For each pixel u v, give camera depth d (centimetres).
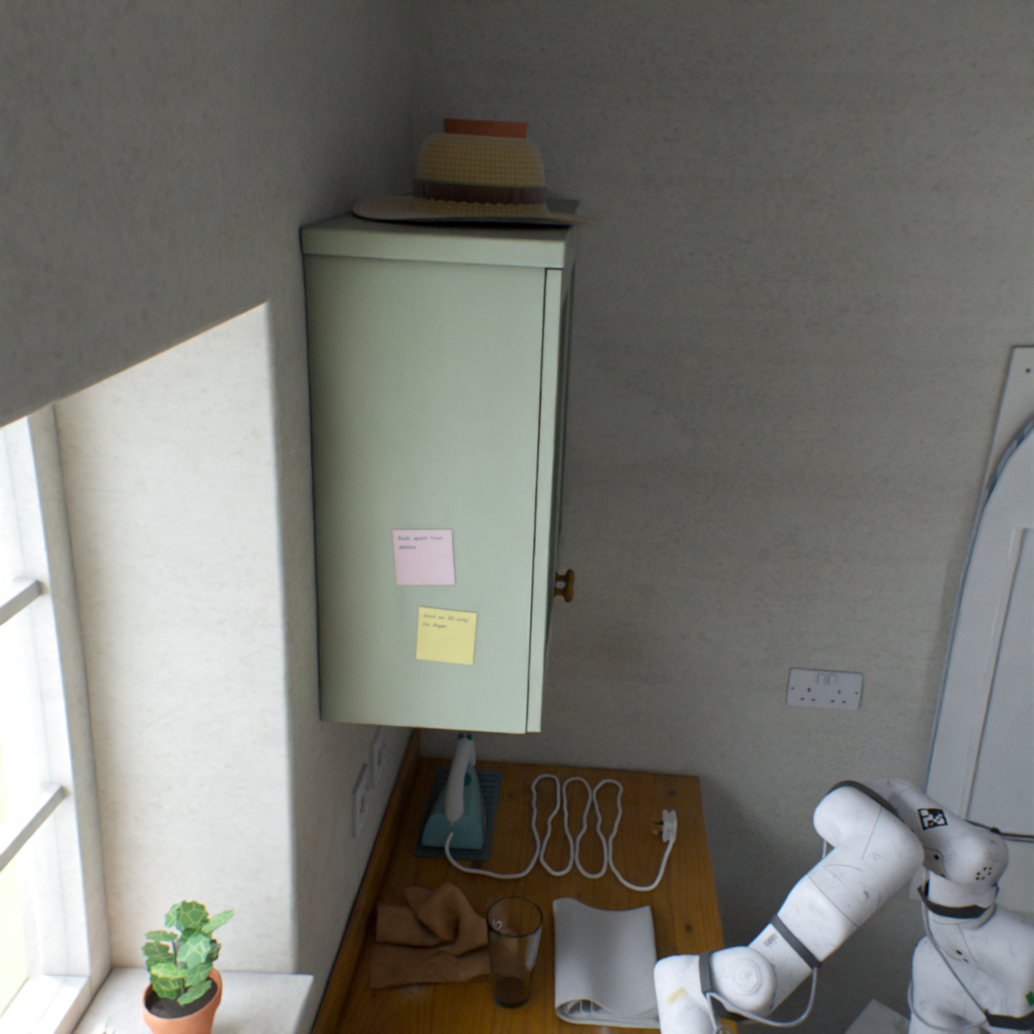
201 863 141.6
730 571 219.2
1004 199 192.1
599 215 196.9
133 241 82.4
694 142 191.7
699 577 220.0
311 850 149.4
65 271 72.6
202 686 132.6
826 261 197.1
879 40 184.8
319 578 140.9
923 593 218.3
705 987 137.0
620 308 202.2
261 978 145.6
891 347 201.7
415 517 137.1
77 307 74.2
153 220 85.8
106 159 77.9
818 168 191.9
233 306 104.3
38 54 69.0
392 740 209.8
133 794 138.5
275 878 141.8
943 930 161.7
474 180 135.8
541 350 128.7
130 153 81.6
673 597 221.9
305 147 126.4
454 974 177.2
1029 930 157.3
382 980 175.4
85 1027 138.3
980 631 214.1
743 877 244.3
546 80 190.0
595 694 230.9
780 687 227.6
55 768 131.2
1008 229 193.7
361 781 177.1
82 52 74.3
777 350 203.1
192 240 93.6
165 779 137.5
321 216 134.6
